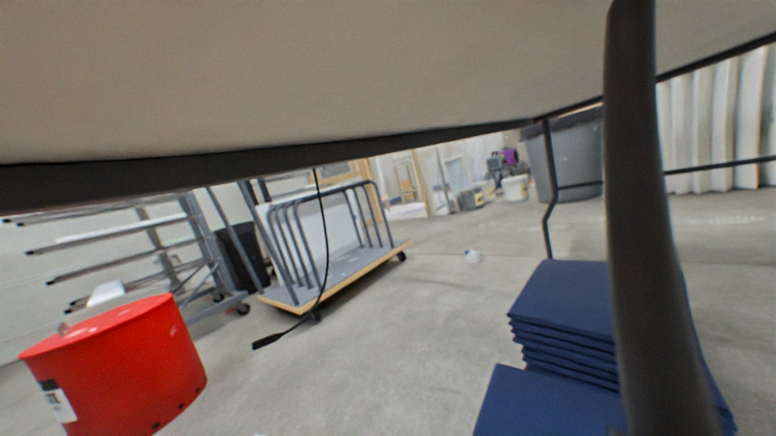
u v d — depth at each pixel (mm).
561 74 363
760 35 756
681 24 314
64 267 2229
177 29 94
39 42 93
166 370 942
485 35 164
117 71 111
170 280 2628
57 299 2206
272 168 300
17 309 2106
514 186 2608
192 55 109
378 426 687
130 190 219
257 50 115
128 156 215
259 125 213
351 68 154
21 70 104
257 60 122
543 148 2125
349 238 1976
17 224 1410
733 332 731
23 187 189
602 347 558
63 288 2224
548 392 557
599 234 1441
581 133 1981
